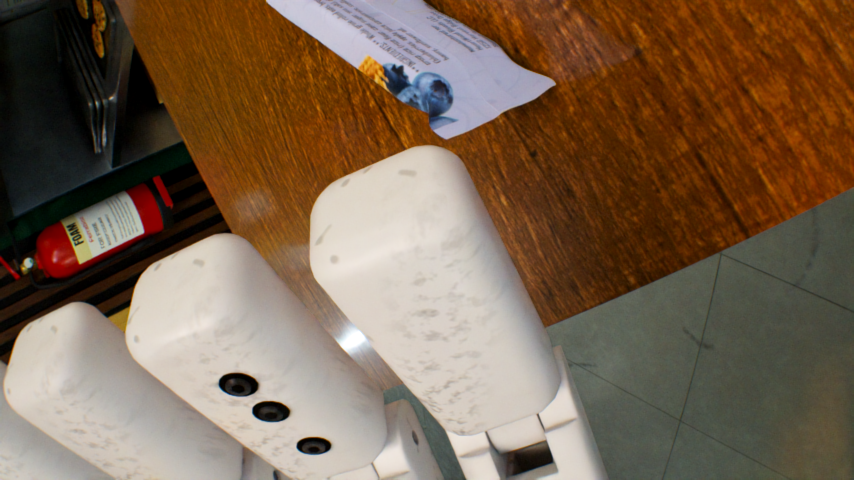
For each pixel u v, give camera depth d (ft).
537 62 0.789
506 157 0.900
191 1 1.440
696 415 3.872
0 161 5.193
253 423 0.199
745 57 0.584
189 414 0.228
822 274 2.866
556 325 4.545
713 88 0.627
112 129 5.143
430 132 0.997
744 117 0.613
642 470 4.464
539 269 0.943
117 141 5.322
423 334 0.176
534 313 0.210
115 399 0.194
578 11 0.711
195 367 0.176
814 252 2.861
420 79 0.697
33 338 0.194
